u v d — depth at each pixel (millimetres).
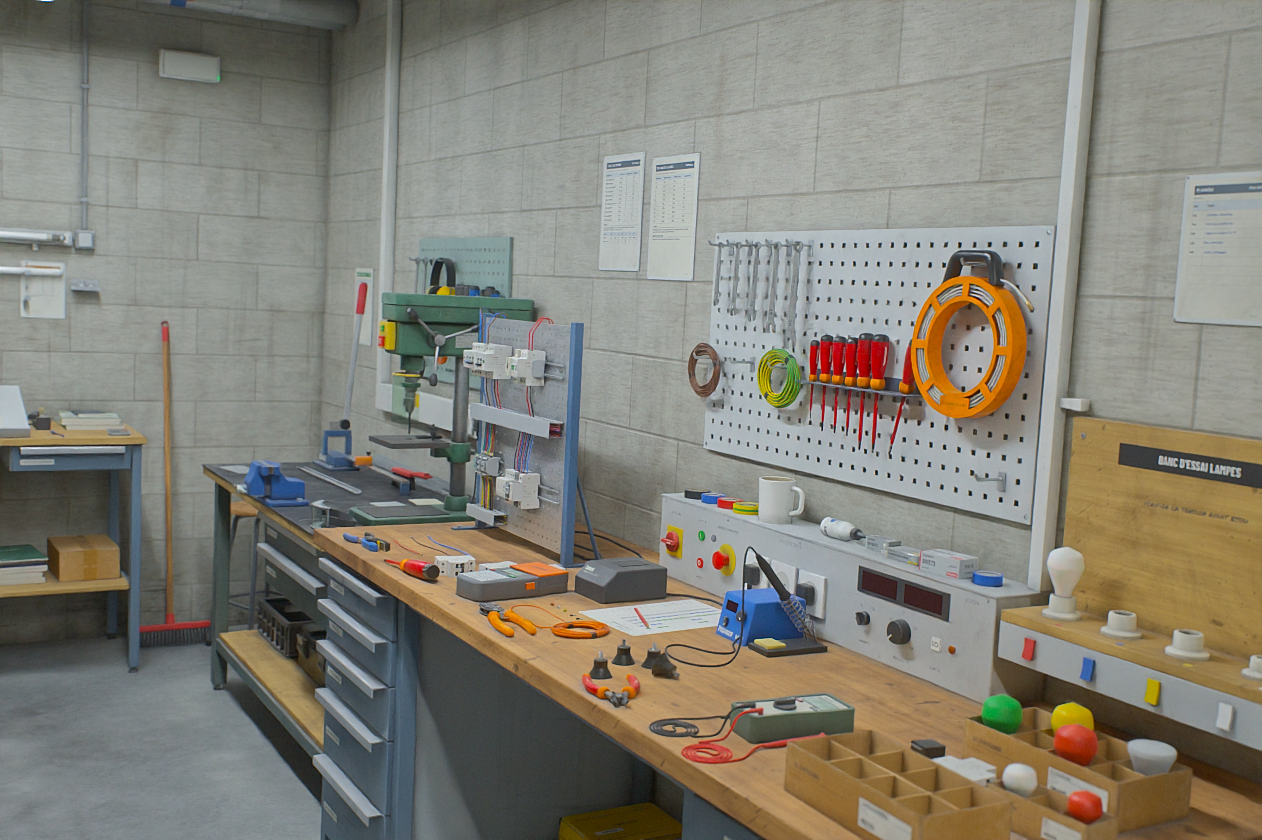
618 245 3627
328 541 3429
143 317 5593
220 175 5684
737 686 2310
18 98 5271
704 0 3257
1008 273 2378
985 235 2426
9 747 4326
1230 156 2008
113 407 5574
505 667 2481
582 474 3827
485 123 4410
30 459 4913
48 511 5494
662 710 2157
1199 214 2049
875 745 1884
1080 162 2229
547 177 4012
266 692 4377
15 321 5354
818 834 1691
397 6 5071
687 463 3337
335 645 3465
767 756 1967
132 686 5008
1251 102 1977
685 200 3329
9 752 4282
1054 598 2171
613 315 3663
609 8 3672
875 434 2656
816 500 2884
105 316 5519
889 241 2653
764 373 2955
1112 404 2199
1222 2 2019
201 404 5751
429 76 4843
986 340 2425
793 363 2867
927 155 2577
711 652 2512
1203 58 2047
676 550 3131
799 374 2856
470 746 3230
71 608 5581
